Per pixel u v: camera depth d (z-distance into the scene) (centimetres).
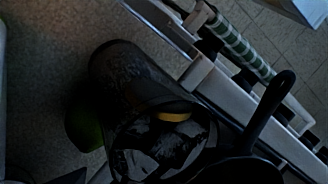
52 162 38.5
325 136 226.8
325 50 184.1
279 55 171.7
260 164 49.5
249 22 154.1
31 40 30.9
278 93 37.8
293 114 62.5
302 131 84.9
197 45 48.9
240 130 49.8
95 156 40.5
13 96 32.9
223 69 59.8
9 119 33.8
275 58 171.6
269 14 156.3
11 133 34.7
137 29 34.7
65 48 32.6
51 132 36.6
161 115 23.3
